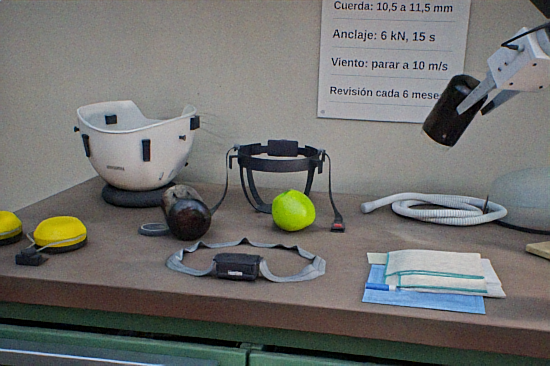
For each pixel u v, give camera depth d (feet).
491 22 5.025
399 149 5.357
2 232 3.940
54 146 5.824
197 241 4.171
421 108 5.239
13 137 5.863
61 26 5.555
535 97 5.104
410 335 3.273
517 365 3.369
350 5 5.138
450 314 3.277
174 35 5.423
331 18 5.183
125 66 5.550
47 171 5.892
